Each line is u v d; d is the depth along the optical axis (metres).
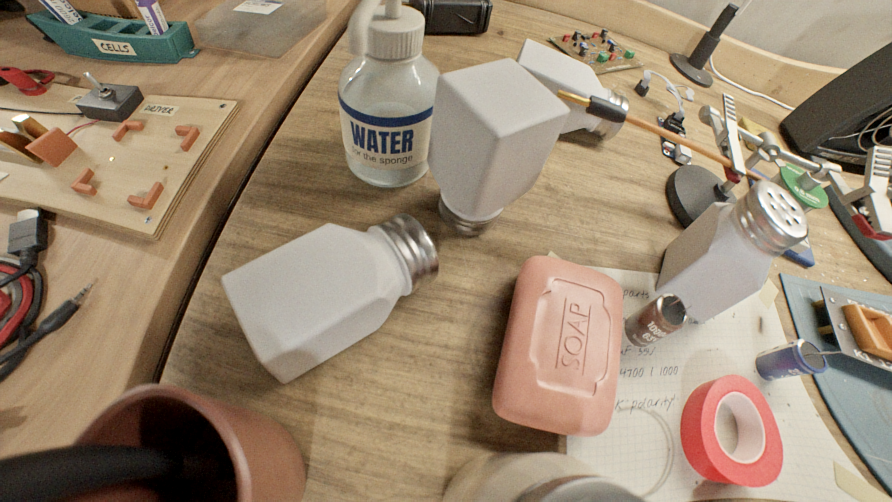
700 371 0.198
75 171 0.209
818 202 0.247
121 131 0.226
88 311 0.174
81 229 0.200
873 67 0.287
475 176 0.168
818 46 0.370
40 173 0.205
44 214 0.201
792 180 0.257
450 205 0.214
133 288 0.186
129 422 0.098
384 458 0.163
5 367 0.151
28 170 0.205
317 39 0.331
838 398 0.193
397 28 0.160
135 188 0.208
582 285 0.190
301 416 0.168
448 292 0.210
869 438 0.182
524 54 0.255
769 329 0.218
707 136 0.327
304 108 0.274
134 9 0.332
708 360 0.202
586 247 0.236
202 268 0.233
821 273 0.255
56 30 0.275
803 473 0.169
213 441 0.149
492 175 0.165
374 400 0.177
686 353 0.204
